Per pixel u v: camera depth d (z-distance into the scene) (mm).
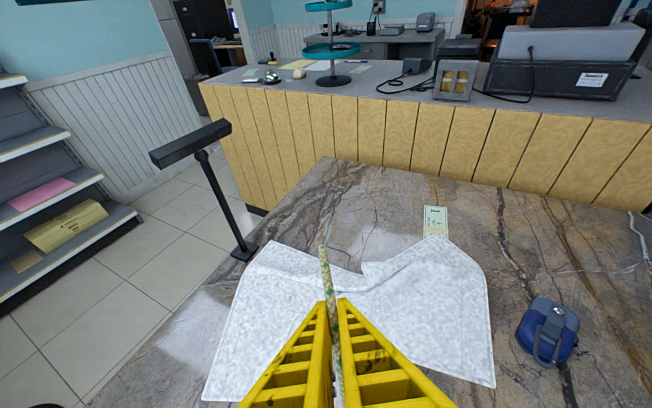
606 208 750
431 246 693
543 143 799
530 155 836
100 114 1906
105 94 1902
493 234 712
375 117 1015
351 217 811
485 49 3351
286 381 59
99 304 1491
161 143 2342
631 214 724
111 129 1988
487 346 498
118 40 1885
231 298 629
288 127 1267
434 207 812
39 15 1535
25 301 1550
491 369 469
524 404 431
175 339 564
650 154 697
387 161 1112
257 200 1831
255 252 732
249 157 1569
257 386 54
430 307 566
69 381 1191
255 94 1240
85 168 1829
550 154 807
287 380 59
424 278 610
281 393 51
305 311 560
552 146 792
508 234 707
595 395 432
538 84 830
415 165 1058
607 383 443
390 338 524
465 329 525
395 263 614
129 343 1303
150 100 2172
